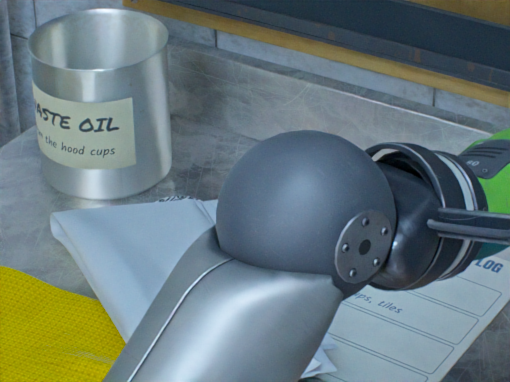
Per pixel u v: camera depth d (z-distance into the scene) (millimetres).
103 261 840
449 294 917
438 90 1007
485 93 971
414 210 530
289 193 497
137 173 1021
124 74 971
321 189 497
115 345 870
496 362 856
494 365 854
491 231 475
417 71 995
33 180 1052
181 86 1122
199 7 1028
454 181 552
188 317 495
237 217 507
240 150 1092
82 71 961
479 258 587
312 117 1061
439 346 868
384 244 515
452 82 983
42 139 1023
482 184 583
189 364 489
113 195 1023
